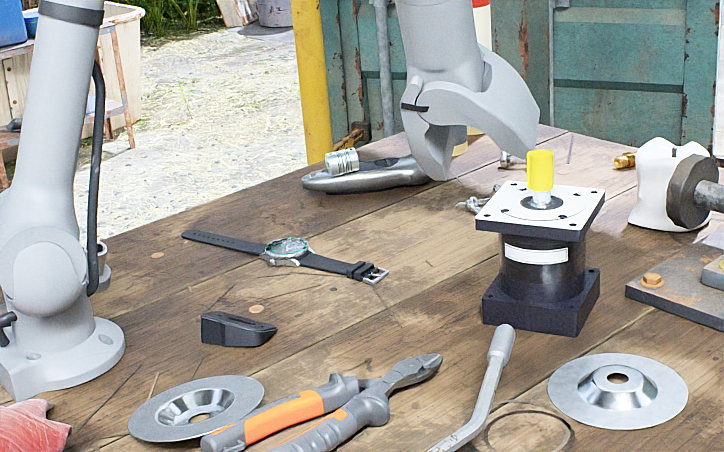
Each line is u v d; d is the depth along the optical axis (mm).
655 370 727
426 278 897
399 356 777
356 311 851
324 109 2837
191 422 714
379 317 837
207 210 1087
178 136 4231
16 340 785
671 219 889
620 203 1018
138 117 4463
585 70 2822
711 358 738
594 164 1127
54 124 724
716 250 875
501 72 916
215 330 814
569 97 2909
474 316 826
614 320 801
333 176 1083
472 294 862
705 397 692
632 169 1104
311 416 698
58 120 724
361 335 811
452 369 753
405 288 883
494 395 655
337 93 3163
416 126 906
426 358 748
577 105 2909
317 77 2792
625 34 2733
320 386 708
